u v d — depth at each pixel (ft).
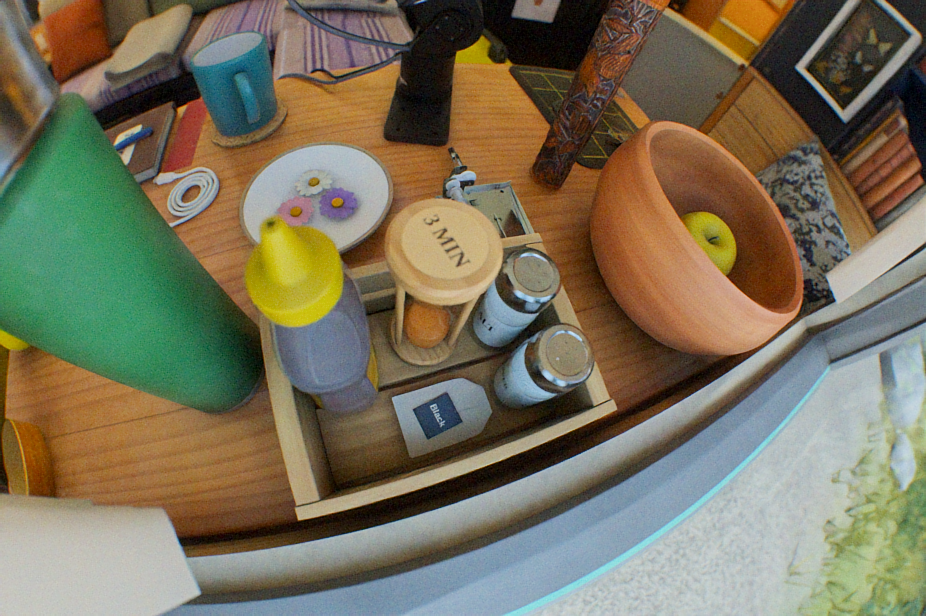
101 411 0.609
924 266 0.402
